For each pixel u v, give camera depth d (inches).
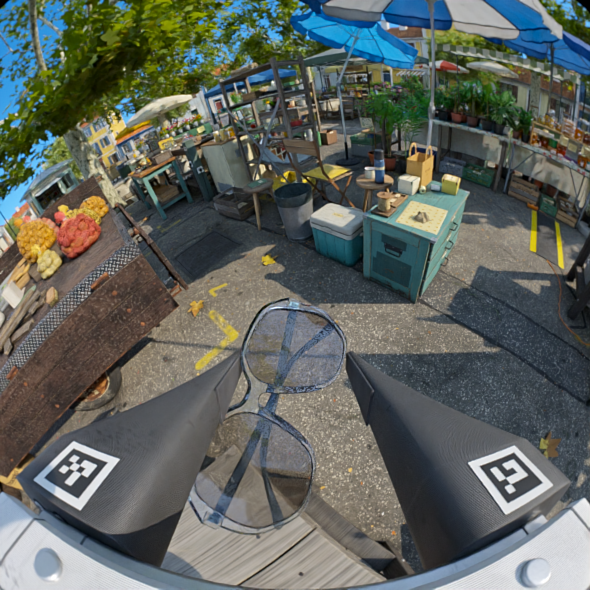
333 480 35.65
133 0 25.54
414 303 56.51
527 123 52.74
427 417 2.57
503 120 63.37
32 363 28.00
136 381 56.95
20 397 26.45
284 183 93.28
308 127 74.25
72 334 33.38
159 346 63.65
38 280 45.30
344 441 40.03
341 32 79.20
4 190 101.62
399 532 26.67
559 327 40.10
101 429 2.03
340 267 69.91
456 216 50.75
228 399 4.19
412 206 50.34
